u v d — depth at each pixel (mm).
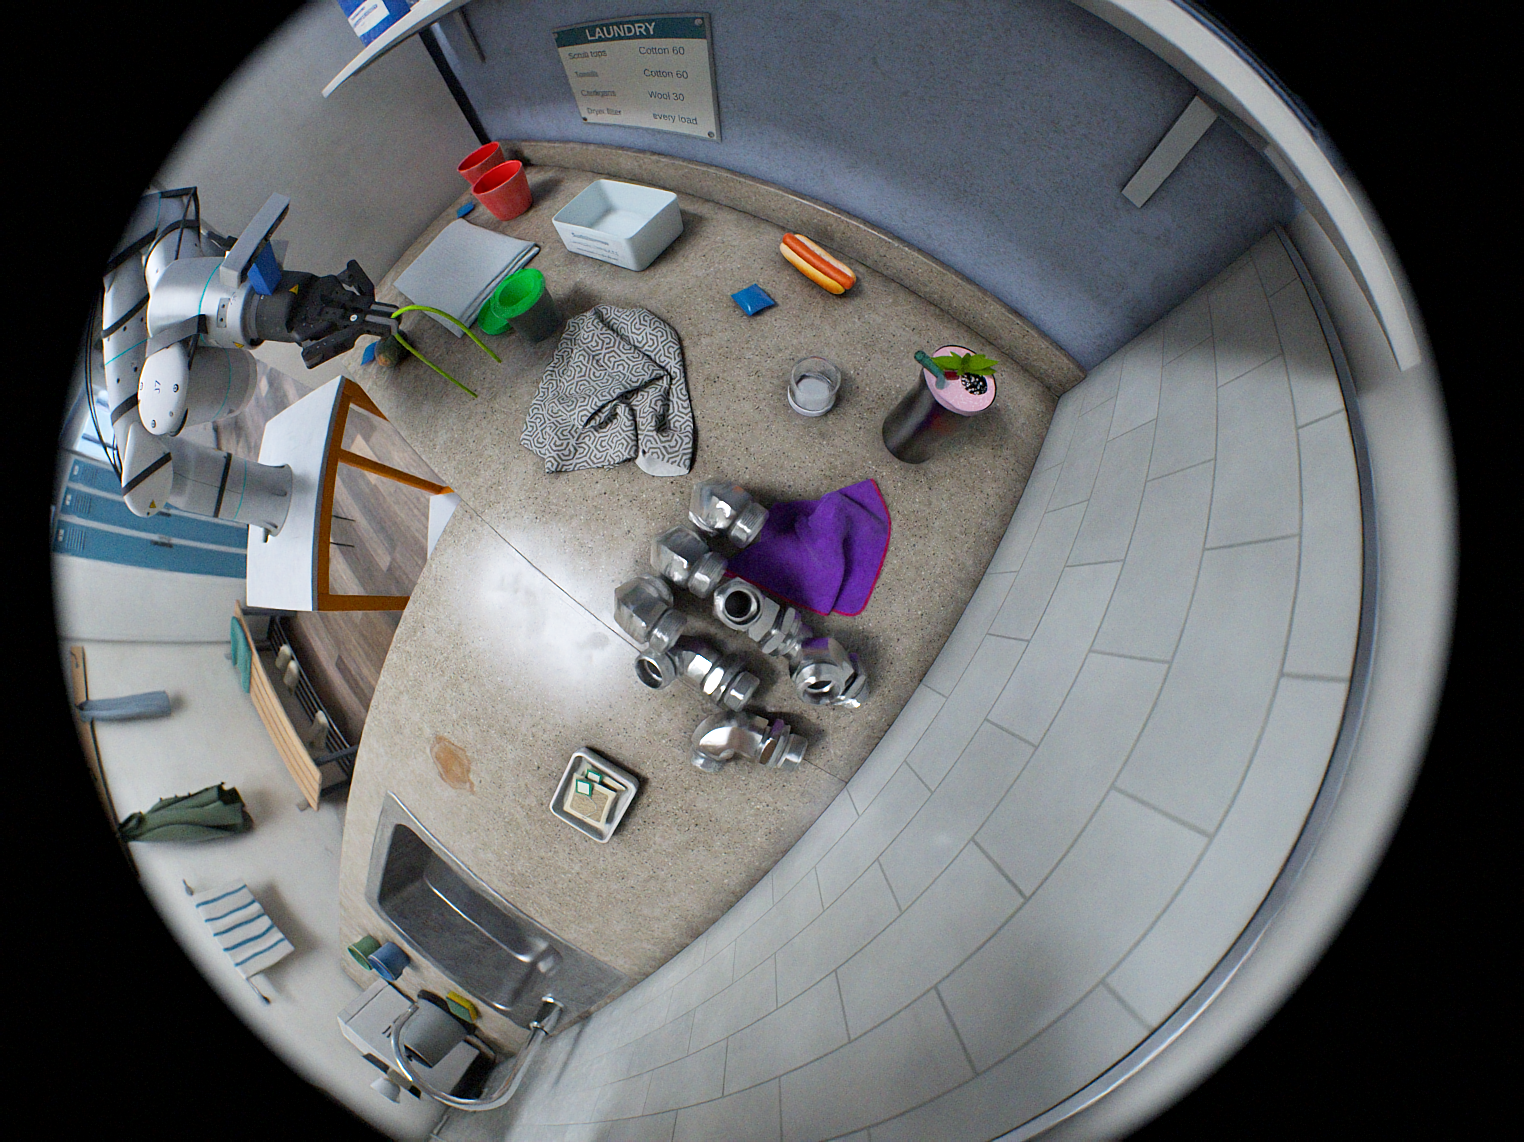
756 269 498
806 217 465
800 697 333
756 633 391
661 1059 174
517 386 482
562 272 506
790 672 353
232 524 1059
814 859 347
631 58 267
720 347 482
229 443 1550
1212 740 88
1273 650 73
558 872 403
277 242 122
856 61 207
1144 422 251
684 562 337
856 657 399
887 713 428
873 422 468
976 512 454
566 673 438
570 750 426
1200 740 95
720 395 474
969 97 191
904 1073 69
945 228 373
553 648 441
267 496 396
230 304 98
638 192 456
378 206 402
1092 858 111
